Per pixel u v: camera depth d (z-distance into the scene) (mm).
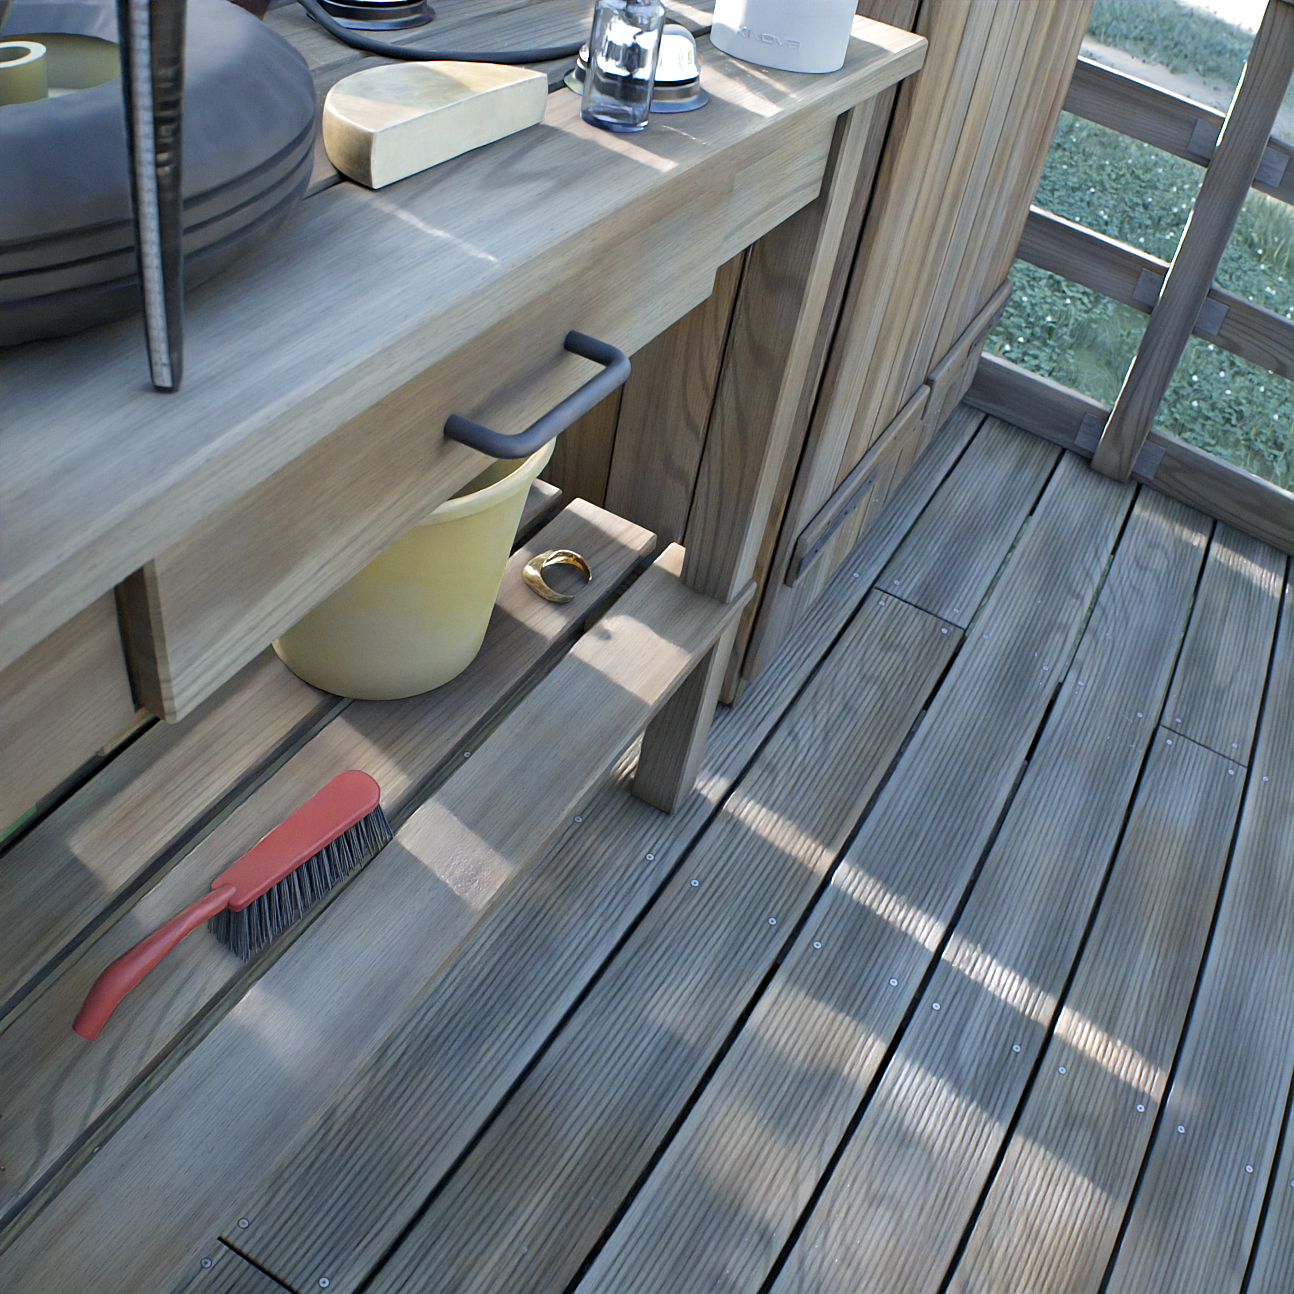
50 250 385
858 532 1723
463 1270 1011
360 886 918
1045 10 1362
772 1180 1116
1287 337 1828
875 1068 1220
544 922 1298
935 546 1877
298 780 981
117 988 750
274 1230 1007
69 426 395
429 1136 1102
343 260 500
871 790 1500
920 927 1358
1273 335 1839
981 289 1789
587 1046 1198
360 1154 1077
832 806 1472
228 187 428
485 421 588
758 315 1022
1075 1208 1123
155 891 882
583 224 558
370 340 456
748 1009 1409
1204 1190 1147
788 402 1081
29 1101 743
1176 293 1867
